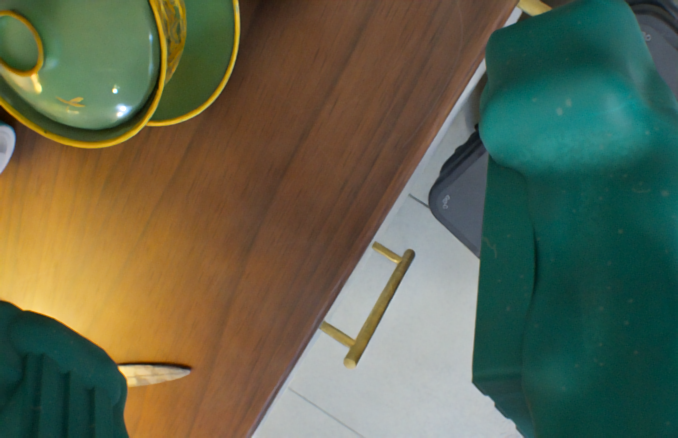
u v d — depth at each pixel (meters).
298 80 0.377
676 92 0.946
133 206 0.453
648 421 0.058
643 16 0.921
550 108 0.074
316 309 0.440
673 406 0.058
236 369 0.485
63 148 0.451
